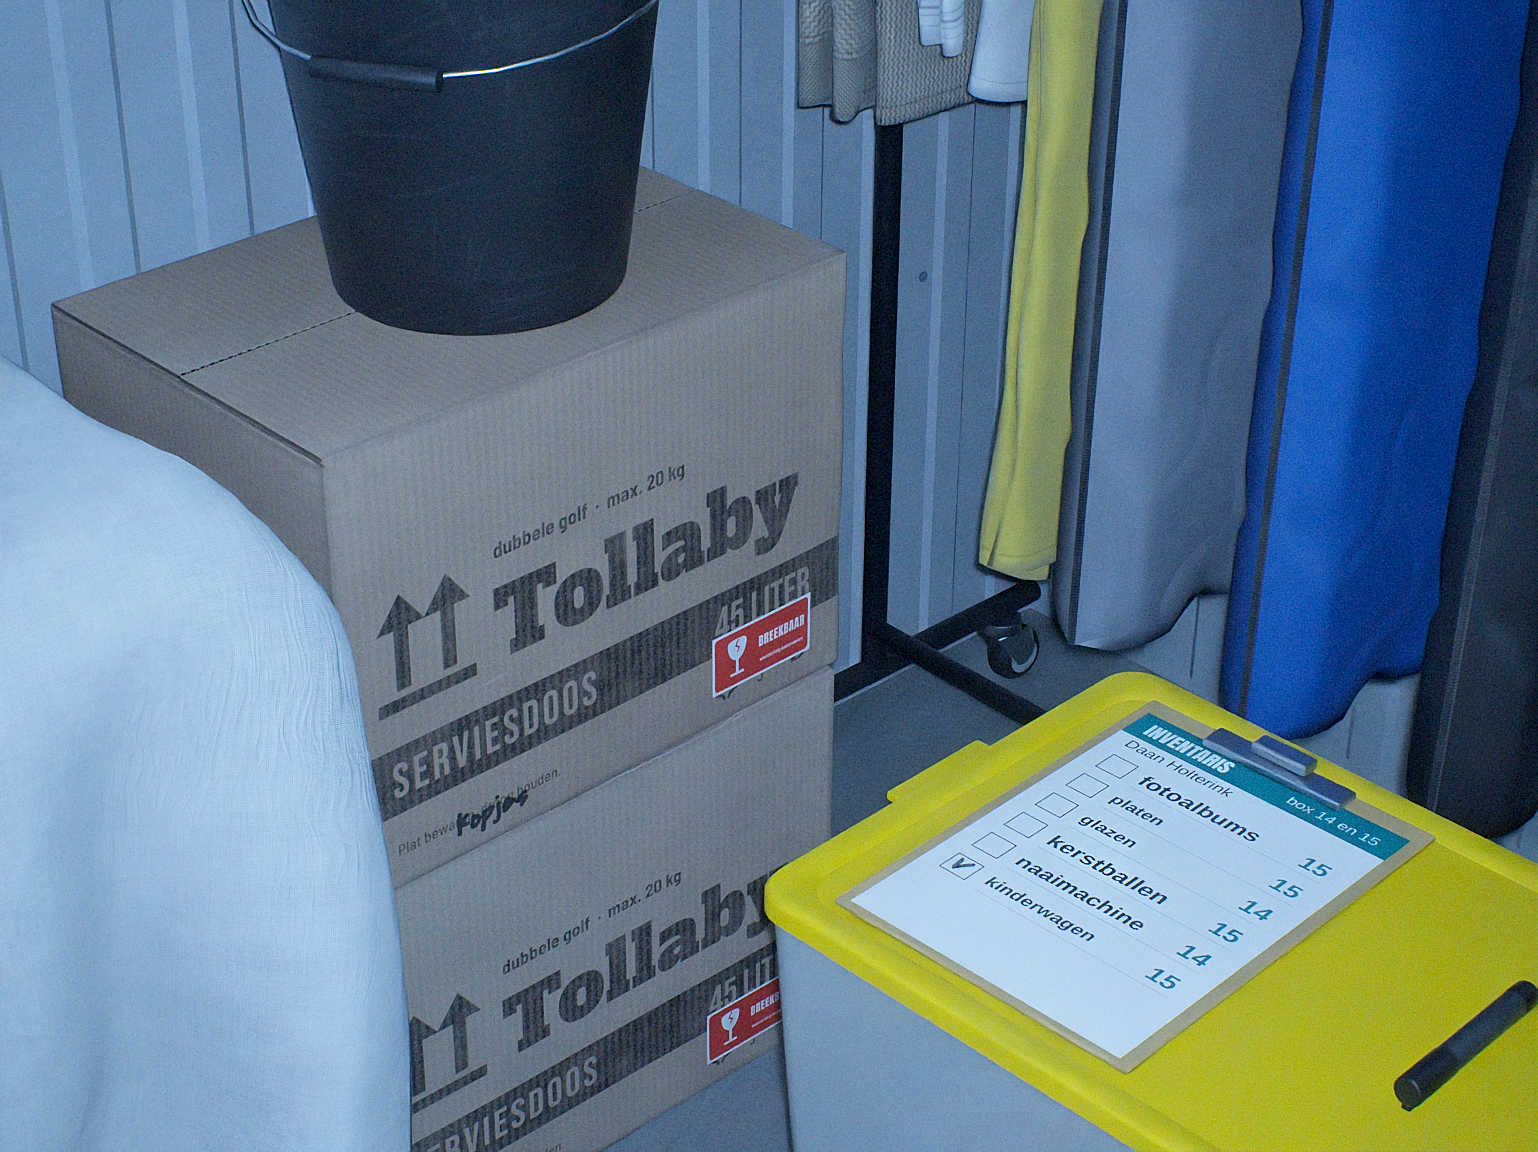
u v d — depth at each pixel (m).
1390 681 2.637
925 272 2.660
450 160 1.830
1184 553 2.018
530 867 2.057
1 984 1.477
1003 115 2.654
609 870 2.121
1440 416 1.869
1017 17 2.050
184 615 1.495
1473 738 1.785
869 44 2.130
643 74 1.894
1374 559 1.882
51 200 1.968
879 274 2.490
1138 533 1.966
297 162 2.104
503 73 1.796
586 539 1.963
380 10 1.770
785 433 2.075
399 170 1.841
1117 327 1.897
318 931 1.591
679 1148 2.257
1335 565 1.854
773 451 2.073
